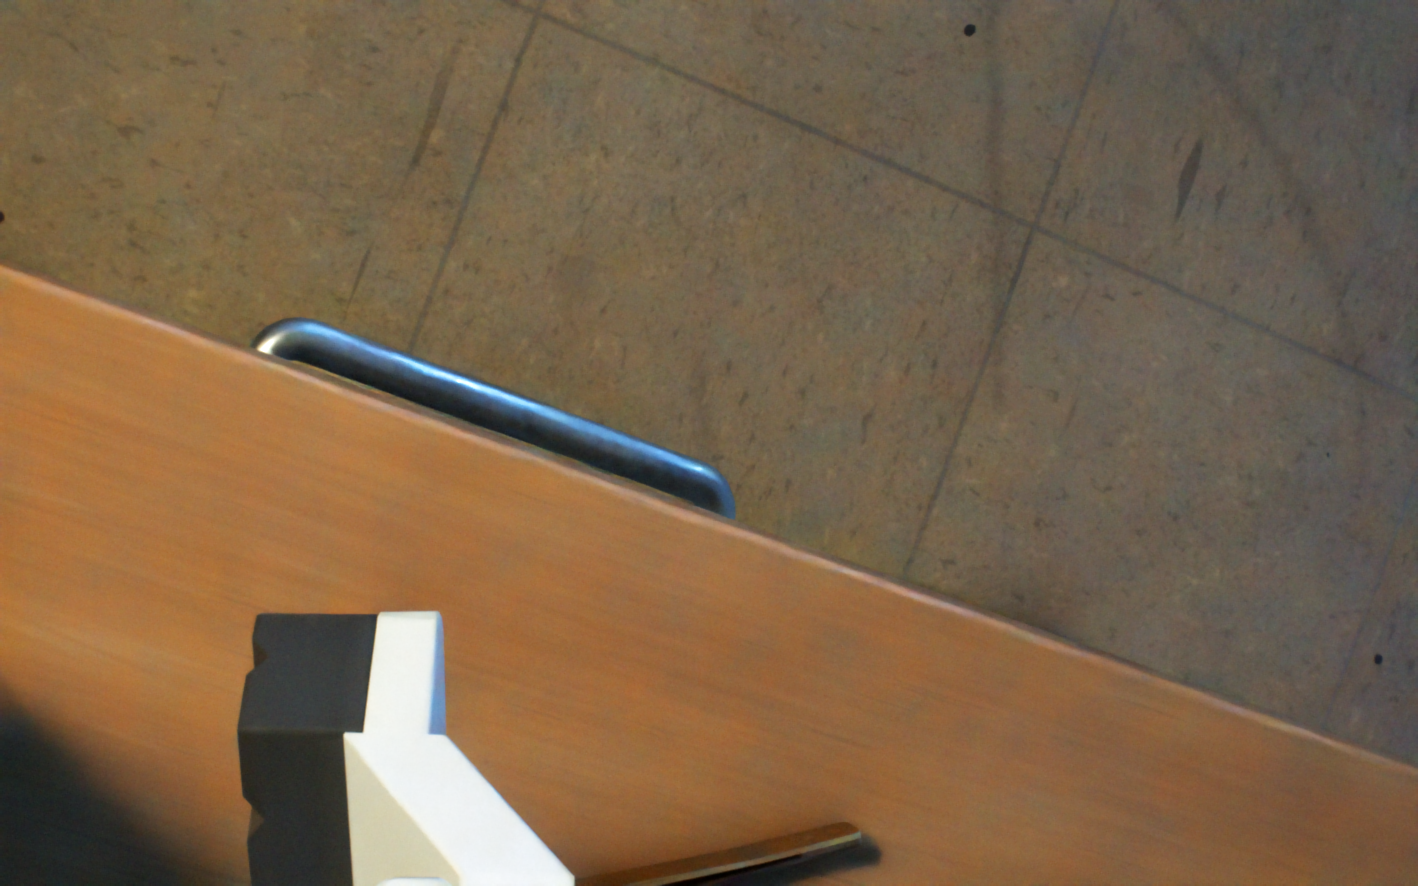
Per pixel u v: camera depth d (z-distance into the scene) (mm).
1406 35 1578
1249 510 1587
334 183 1343
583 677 601
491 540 587
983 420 1507
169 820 569
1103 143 1508
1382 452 1619
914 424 1491
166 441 556
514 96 1372
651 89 1400
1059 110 1494
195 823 572
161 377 553
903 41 1451
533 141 1380
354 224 1351
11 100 1274
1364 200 1584
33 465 546
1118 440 1544
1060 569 1542
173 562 561
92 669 558
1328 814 688
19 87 1274
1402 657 1650
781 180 1436
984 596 1526
